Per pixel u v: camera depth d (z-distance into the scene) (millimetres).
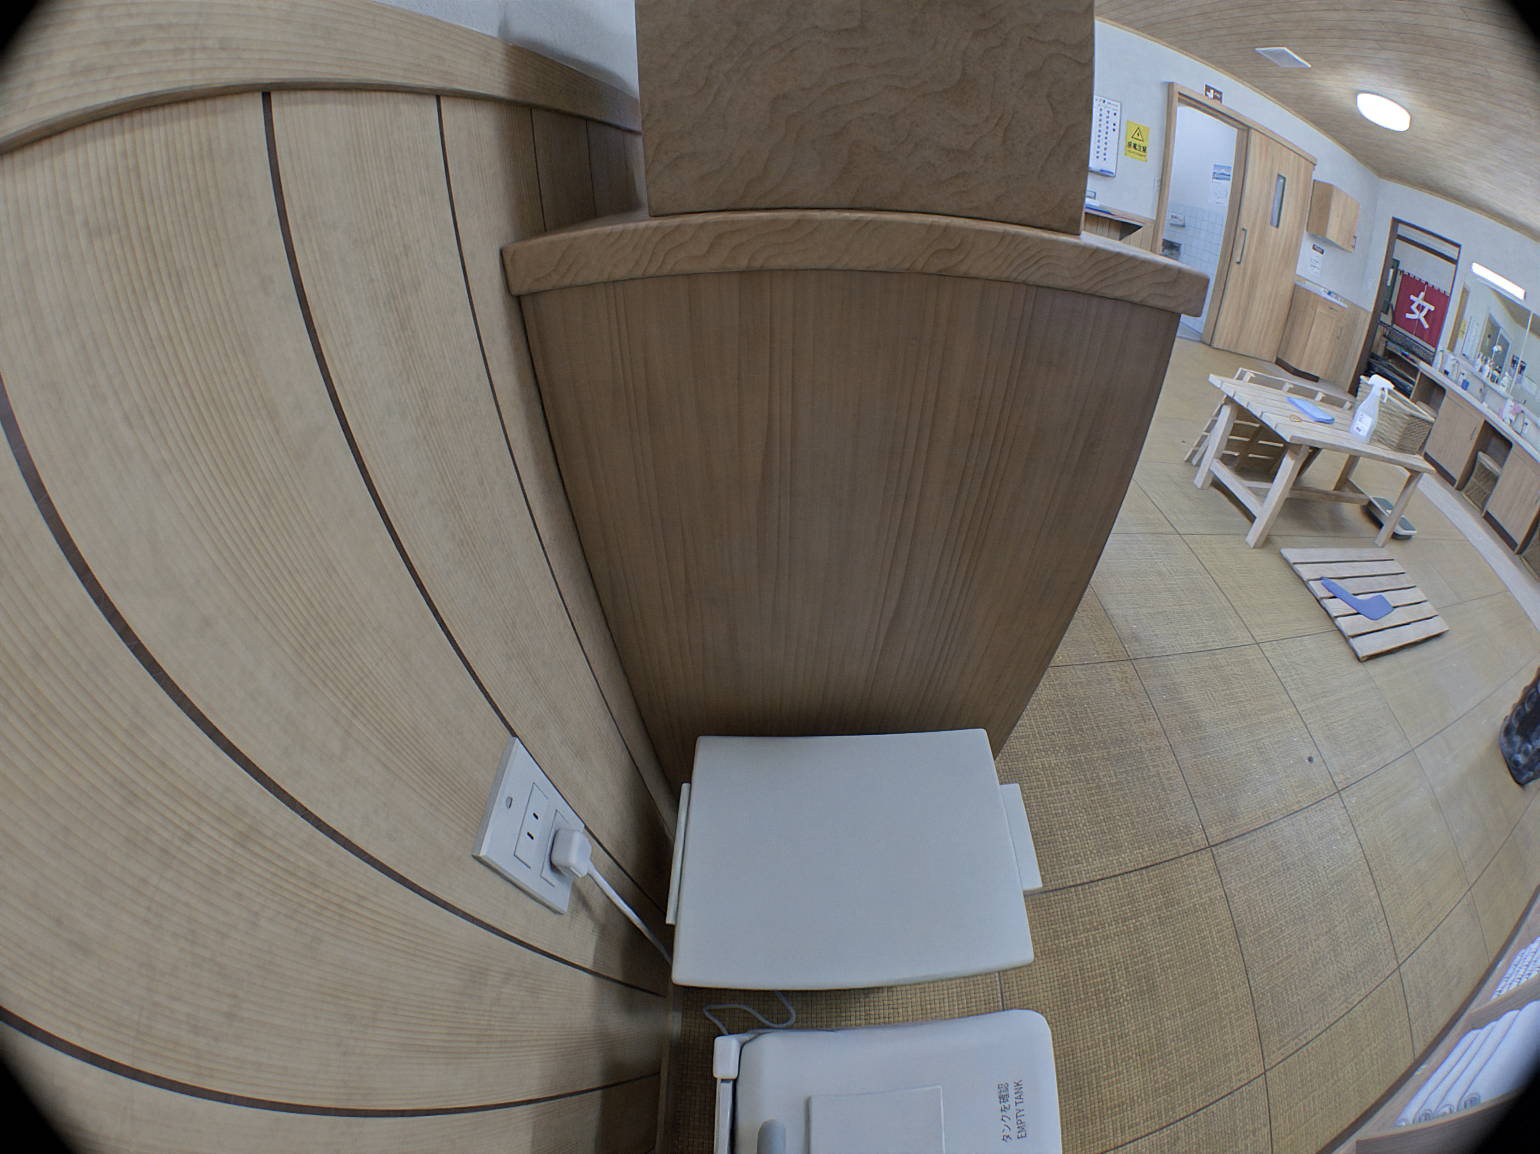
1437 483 1734
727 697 482
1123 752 806
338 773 129
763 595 396
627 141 403
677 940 320
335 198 111
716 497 340
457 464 215
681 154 227
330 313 124
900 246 229
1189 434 1855
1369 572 1061
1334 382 3226
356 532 150
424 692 186
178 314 65
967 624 414
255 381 98
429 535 195
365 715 148
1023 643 431
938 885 346
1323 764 672
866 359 279
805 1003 545
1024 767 812
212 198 63
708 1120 410
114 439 52
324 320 122
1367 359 2823
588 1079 253
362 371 146
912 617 409
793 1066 196
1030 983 529
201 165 54
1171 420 1959
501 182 215
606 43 303
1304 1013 323
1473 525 1336
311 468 126
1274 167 2129
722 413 302
